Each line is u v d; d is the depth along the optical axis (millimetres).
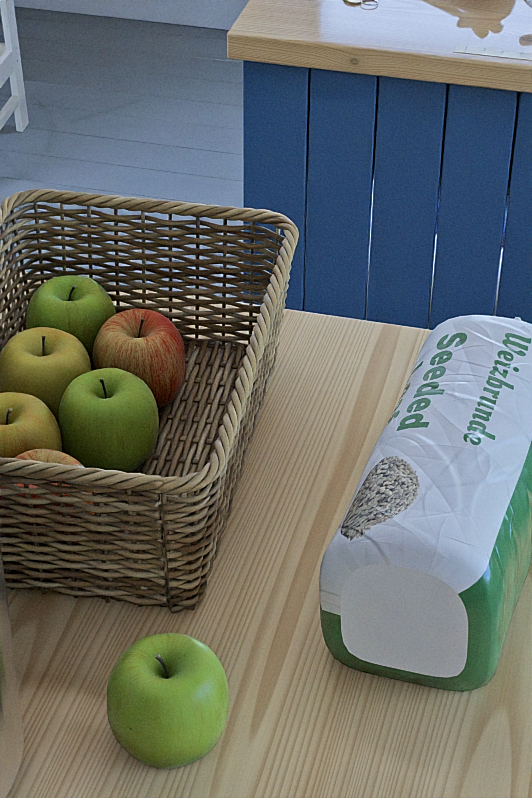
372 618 1009
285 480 1209
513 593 1033
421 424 1064
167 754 959
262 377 1211
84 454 1178
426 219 2373
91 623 1085
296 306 2522
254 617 1090
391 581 985
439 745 999
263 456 1233
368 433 1257
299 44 2228
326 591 1013
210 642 1071
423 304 2461
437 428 1057
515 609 1098
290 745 998
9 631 916
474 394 1088
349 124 2314
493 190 2317
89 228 1313
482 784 974
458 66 2188
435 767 985
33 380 1206
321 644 1070
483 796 967
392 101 2276
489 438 1050
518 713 1021
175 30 4540
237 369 1315
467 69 2187
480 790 971
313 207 2410
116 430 1166
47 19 4598
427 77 2208
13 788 970
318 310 2516
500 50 2202
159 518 1027
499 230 2353
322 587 1013
